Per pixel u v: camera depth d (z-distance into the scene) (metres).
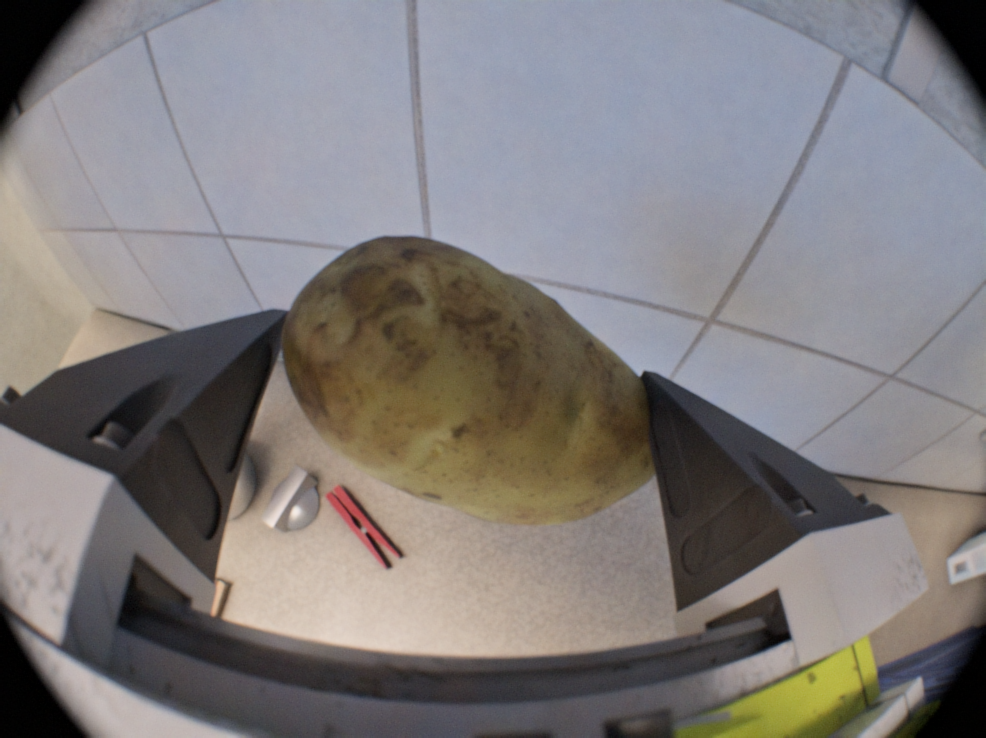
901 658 0.194
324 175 0.177
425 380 0.071
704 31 0.092
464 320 0.075
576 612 0.257
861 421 0.236
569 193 0.163
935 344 0.154
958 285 0.118
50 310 0.489
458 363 0.073
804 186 0.124
